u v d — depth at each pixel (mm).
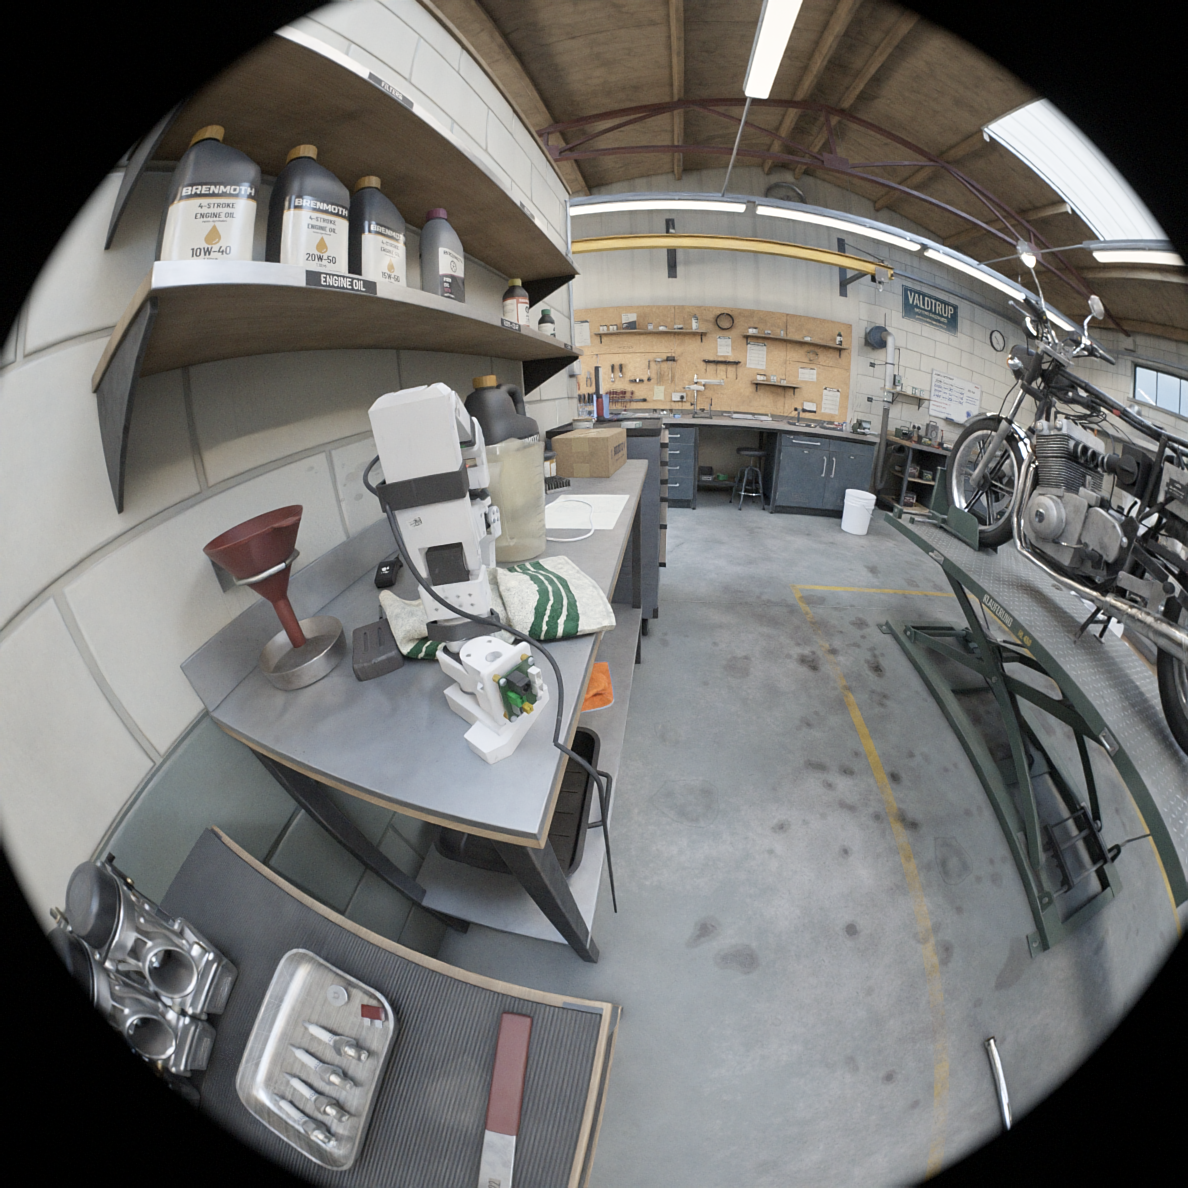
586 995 608
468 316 441
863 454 3119
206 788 252
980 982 350
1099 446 570
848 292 2894
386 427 201
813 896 783
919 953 527
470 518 265
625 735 1380
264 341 257
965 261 1502
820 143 1476
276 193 136
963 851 744
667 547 2896
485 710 287
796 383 3556
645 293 3322
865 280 2758
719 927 754
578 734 926
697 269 3098
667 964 677
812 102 937
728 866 912
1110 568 514
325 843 436
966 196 1167
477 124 484
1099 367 1485
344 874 457
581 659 375
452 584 282
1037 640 725
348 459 516
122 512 161
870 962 562
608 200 1914
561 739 289
